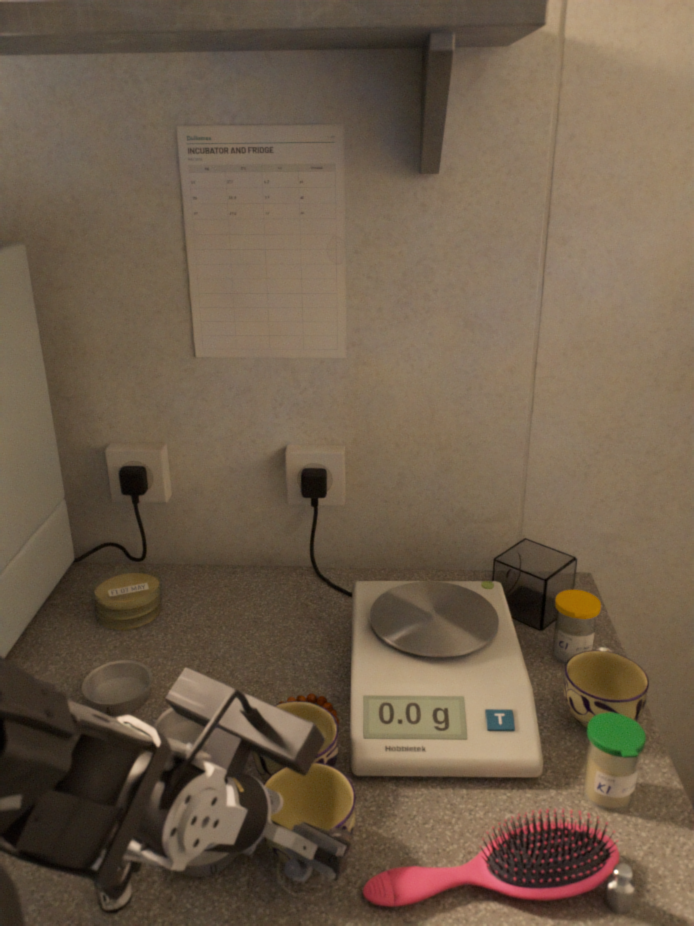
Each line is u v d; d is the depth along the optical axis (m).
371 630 0.941
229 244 1.067
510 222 1.040
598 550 1.217
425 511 1.208
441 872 0.694
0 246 0.967
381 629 0.917
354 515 1.217
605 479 1.171
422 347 1.110
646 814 0.770
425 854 0.731
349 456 1.180
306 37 0.807
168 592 1.136
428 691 0.847
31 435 1.038
